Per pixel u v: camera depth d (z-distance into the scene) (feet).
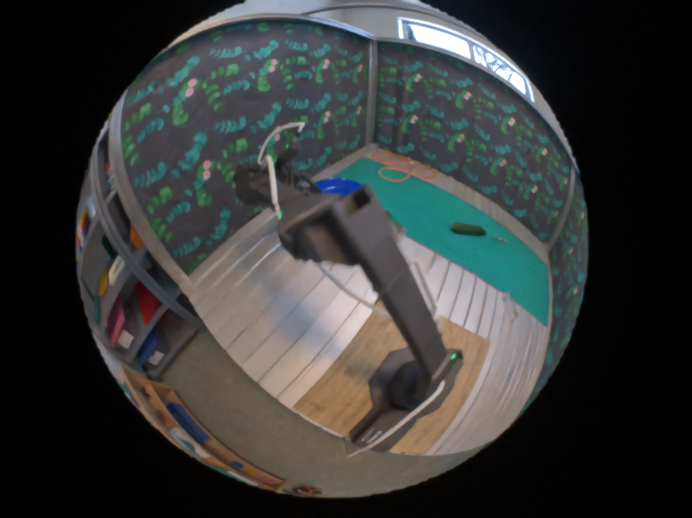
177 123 0.889
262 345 1.334
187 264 1.666
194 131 1.093
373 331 1.339
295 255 0.728
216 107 1.136
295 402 1.002
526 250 1.851
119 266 1.453
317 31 1.138
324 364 1.225
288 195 0.941
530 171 1.580
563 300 0.664
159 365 2.397
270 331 1.384
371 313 1.438
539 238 1.984
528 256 1.769
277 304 1.544
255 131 1.666
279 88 1.529
